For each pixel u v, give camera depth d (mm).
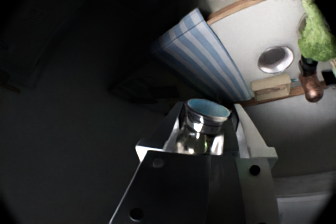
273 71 385
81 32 652
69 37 593
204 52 404
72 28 605
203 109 133
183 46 389
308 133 367
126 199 53
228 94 641
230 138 681
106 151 689
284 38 255
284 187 242
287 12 177
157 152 78
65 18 457
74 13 506
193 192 53
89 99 667
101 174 637
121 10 908
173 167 67
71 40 603
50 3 378
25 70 329
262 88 461
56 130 513
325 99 317
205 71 500
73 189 506
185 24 324
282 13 188
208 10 334
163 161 70
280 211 161
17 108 370
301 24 183
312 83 293
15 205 255
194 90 649
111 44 811
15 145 340
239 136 108
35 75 409
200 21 296
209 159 68
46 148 459
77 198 505
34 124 432
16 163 326
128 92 745
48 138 476
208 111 131
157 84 641
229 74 490
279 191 219
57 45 539
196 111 130
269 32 261
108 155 692
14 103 359
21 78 347
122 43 880
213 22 291
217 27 303
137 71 551
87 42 682
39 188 380
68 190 485
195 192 53
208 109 134
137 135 856
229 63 431
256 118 599
